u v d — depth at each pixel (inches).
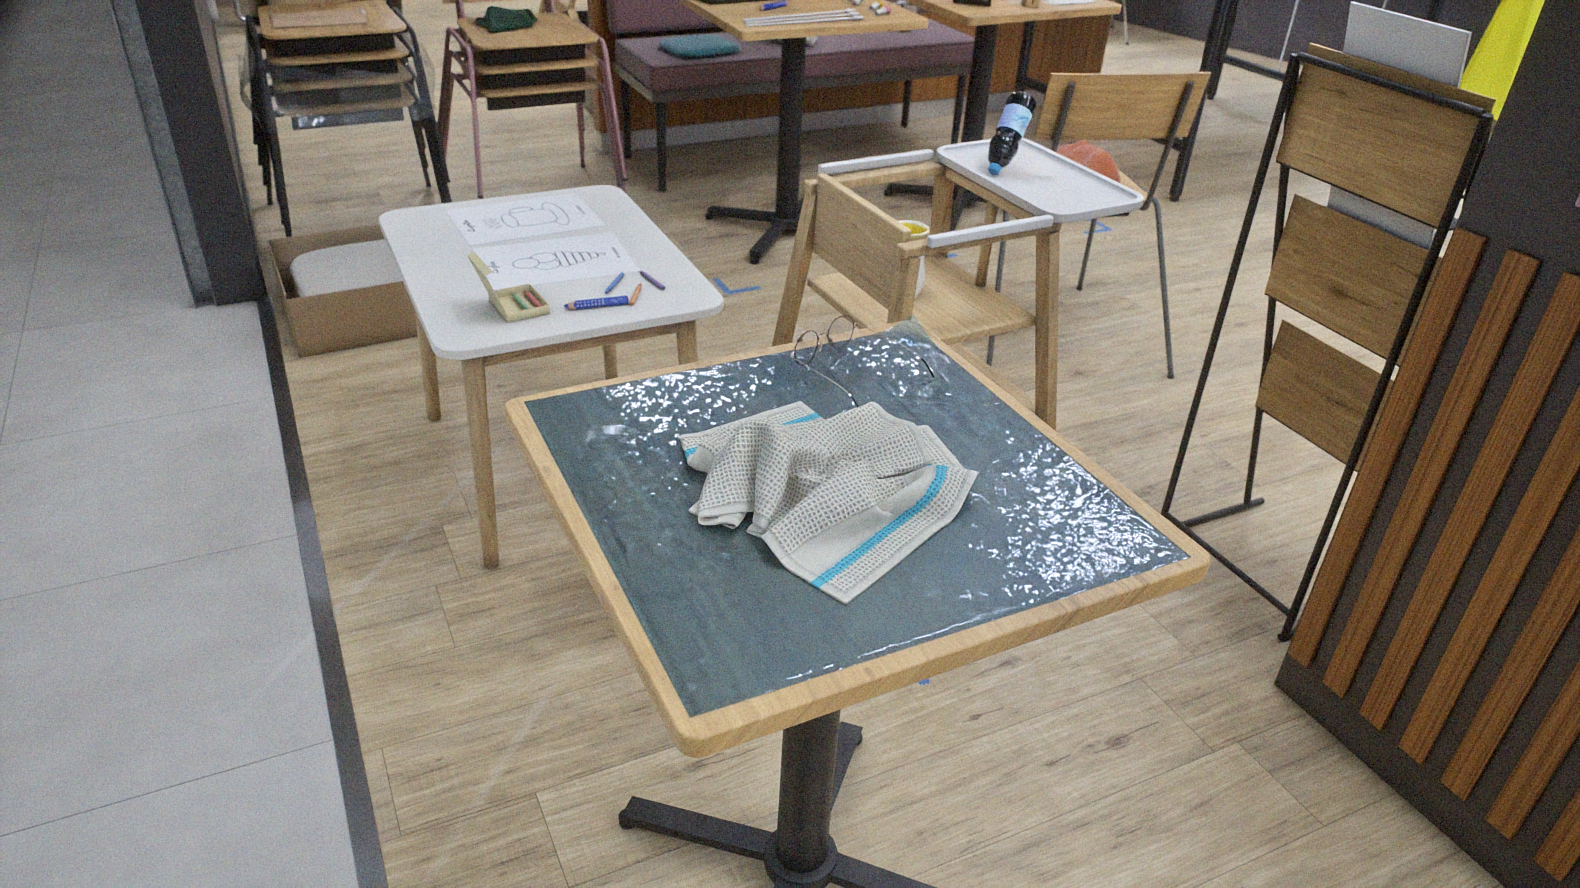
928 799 70.28
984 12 131.68
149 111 112.61
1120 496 48.67
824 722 56.09
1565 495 58.31
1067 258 144.04
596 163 167.19
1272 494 100.50
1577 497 57.87
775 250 142.38
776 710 37.32
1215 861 67.26
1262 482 102.08
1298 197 79.02
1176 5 254.04
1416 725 69.37
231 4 243.86
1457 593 65.33
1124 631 84.26
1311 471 103.96
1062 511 47.55
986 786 71.34
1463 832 68.34
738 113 177.93
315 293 114.32
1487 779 66.07
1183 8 252.97
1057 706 77.47
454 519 92.52
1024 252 145.13
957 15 131.18
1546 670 61.35
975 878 65.58
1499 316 59.24
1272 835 69.03
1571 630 59.61
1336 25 228.52
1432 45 64.69
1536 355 57.89
